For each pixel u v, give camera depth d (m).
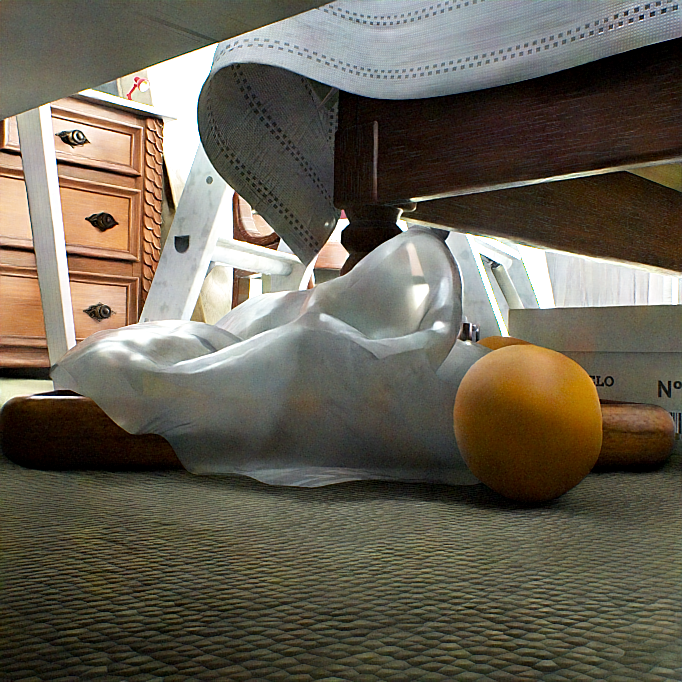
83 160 2.401
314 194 0.804
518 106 0.641
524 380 0.364
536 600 0.224
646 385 0.640
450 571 0.254
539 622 0.205
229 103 0.766
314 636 0.191
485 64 0.626
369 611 0.211
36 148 1.039
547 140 0.623
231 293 2.650
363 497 0.392
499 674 0.170
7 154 2.259
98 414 0.469
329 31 0.682
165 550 0.274
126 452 0.471
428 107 0.694
